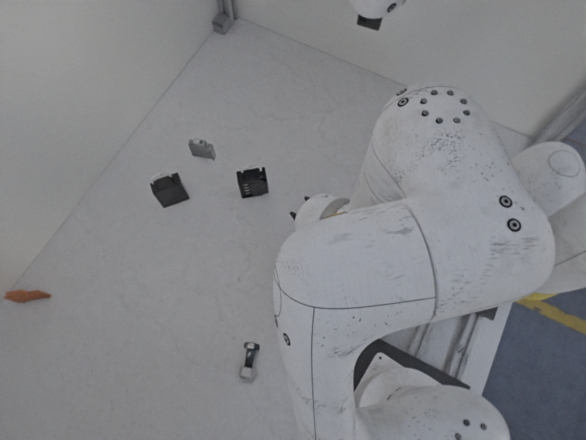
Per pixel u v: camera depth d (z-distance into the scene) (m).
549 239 0.233
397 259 0.222
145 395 0.623
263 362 0.641
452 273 0.224
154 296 0.677
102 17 0.599
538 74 0.670
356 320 0.225
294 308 0.231
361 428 0.328
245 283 0.686
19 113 0.546
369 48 0.793
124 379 0.631
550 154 0.425
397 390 0.488
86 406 0.617
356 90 0.827
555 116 0.720
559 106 0.702
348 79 0.837
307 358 0.239
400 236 0.227
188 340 0.652
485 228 0.229
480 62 0.703
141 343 0.650
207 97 0.818
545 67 0.654
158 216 0.727
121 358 0.642
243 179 0.683
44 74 0.554
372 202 0.348
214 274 0.691
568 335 1.460
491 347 0.655
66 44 0.565
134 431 0.606
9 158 0.564
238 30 0.881
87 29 0.585
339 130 0.793
